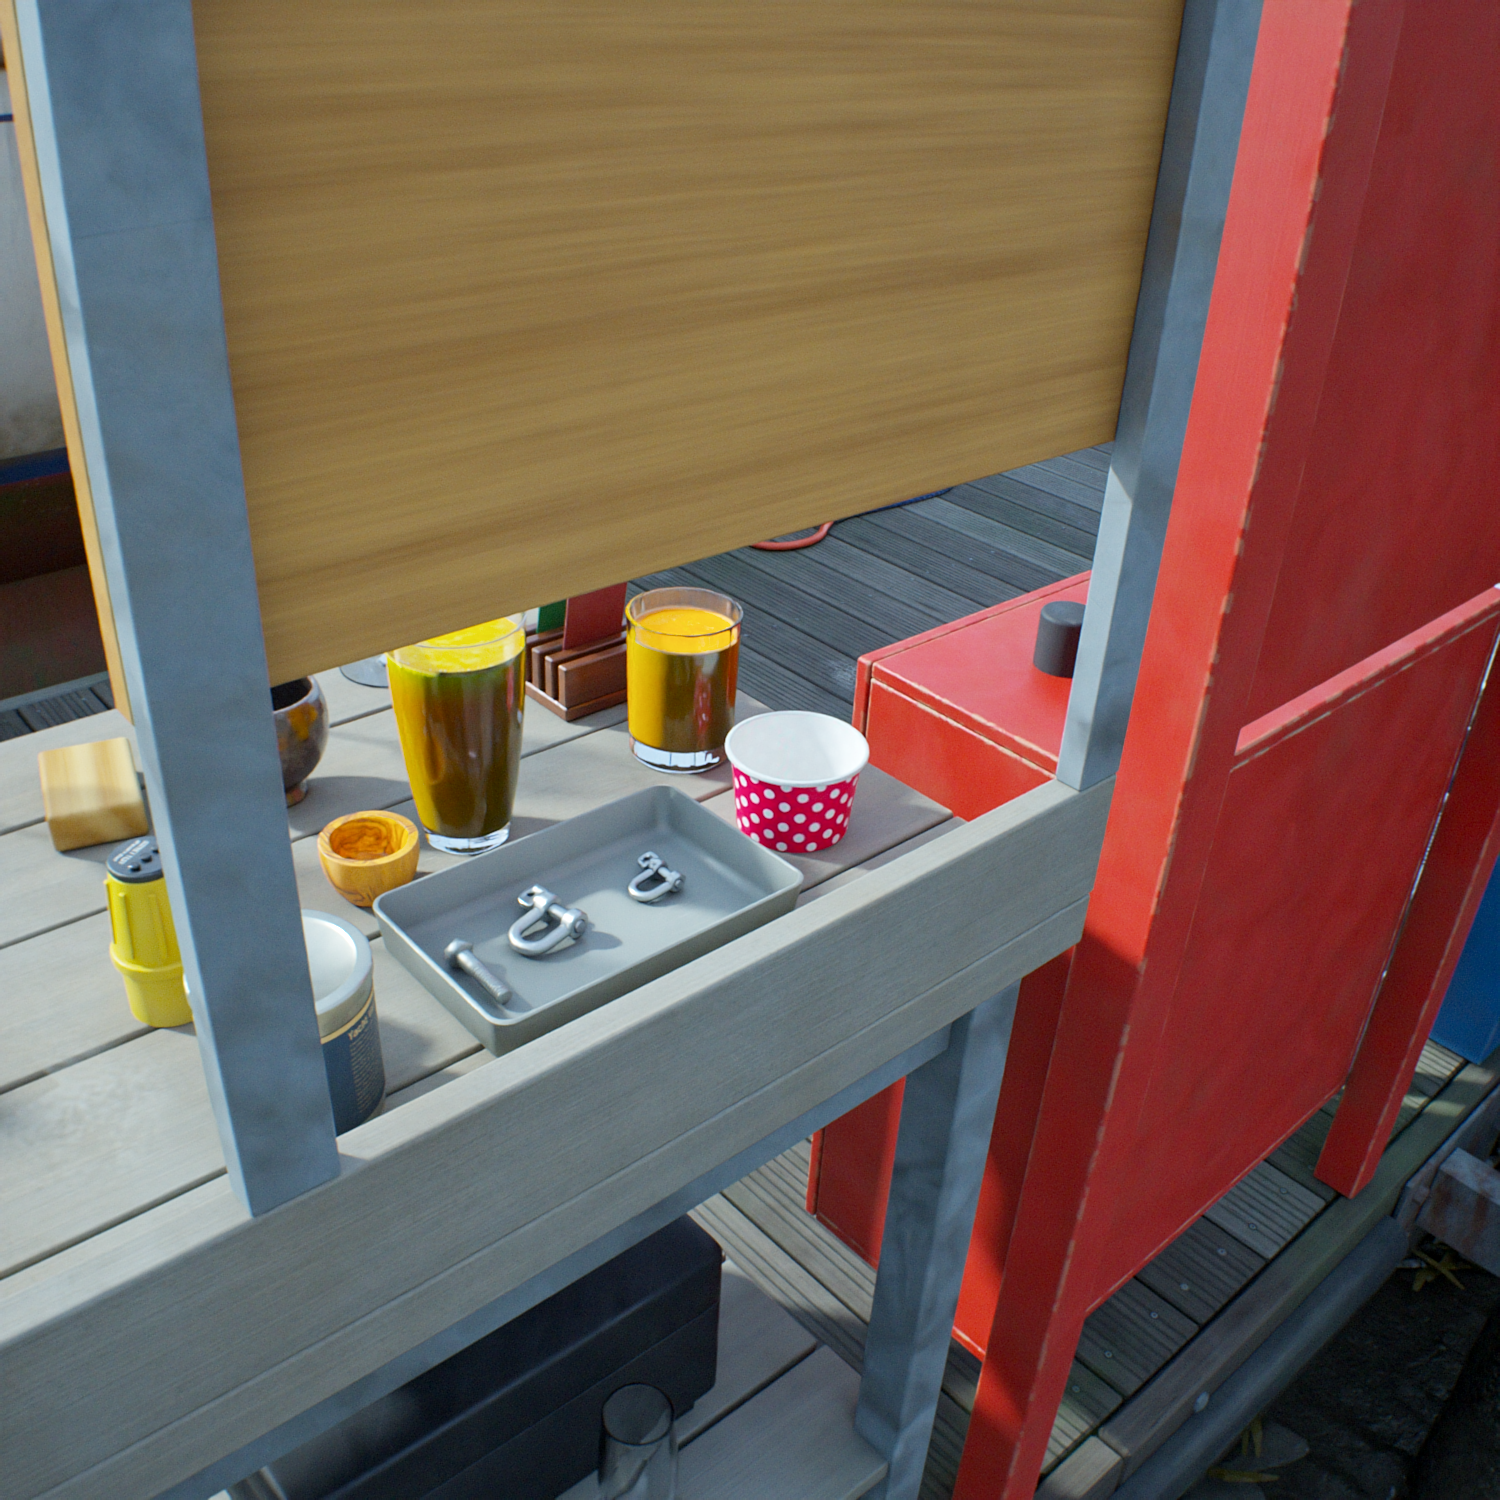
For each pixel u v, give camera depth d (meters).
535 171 0.468
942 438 0.667
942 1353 1.161
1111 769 0.874
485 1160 0.628
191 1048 0.756
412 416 0.476
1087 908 0.932
